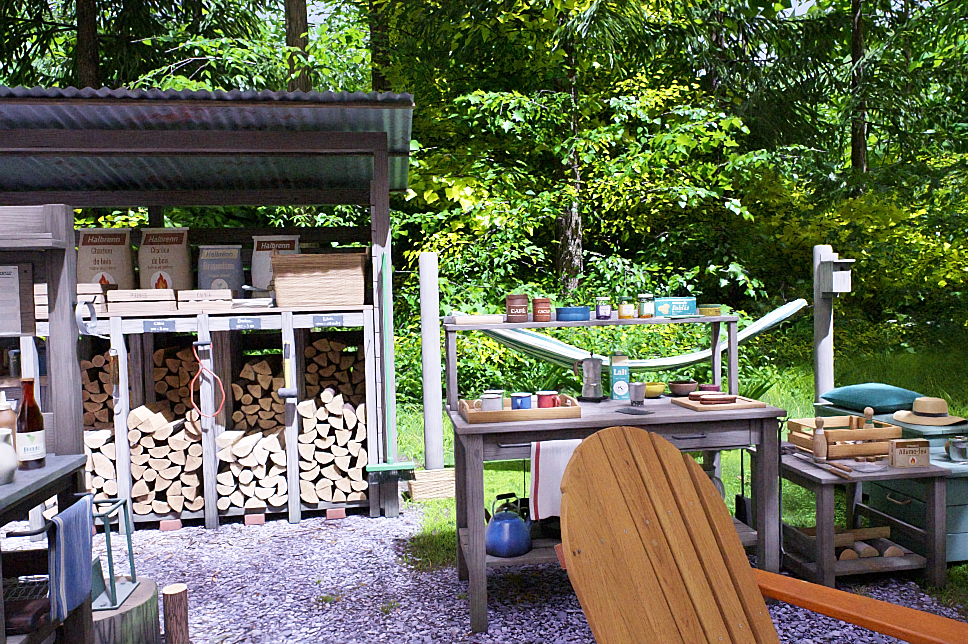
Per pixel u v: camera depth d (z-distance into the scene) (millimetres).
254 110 3592
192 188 4650
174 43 10137
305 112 3668
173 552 3459
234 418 4237
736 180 14041
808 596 1425
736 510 3132
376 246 3845
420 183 9387
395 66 10035
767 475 2688
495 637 2531
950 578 2864
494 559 2628
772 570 2704
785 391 7687
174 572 3223
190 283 4276
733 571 1454
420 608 2760
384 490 3892
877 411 3894
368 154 4179
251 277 4619
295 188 4757
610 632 1177
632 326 9657
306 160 4310
